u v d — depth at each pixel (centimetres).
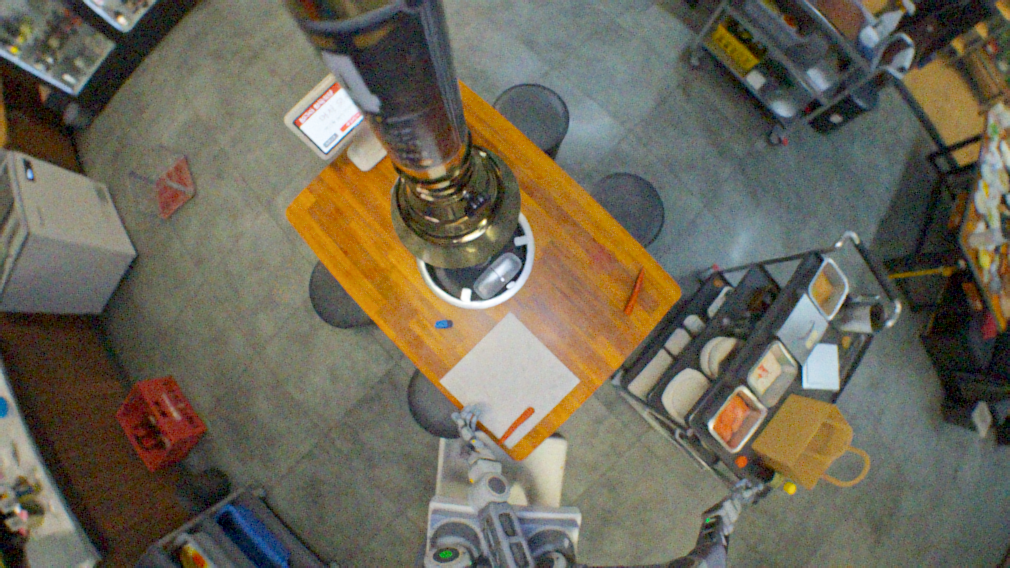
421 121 30.0
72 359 150.5
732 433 98.8
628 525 178.8
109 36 170.6
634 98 203.3
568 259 121.0
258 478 180.8
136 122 204.8
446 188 47.3
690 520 178.5
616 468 182.4
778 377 99.5
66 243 135.5
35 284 126.5
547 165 124.2
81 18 142.1
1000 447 174.6
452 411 142.7
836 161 200.7
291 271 193.1
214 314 190.5
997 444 174.7
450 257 67.0
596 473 182.2
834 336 104.2
